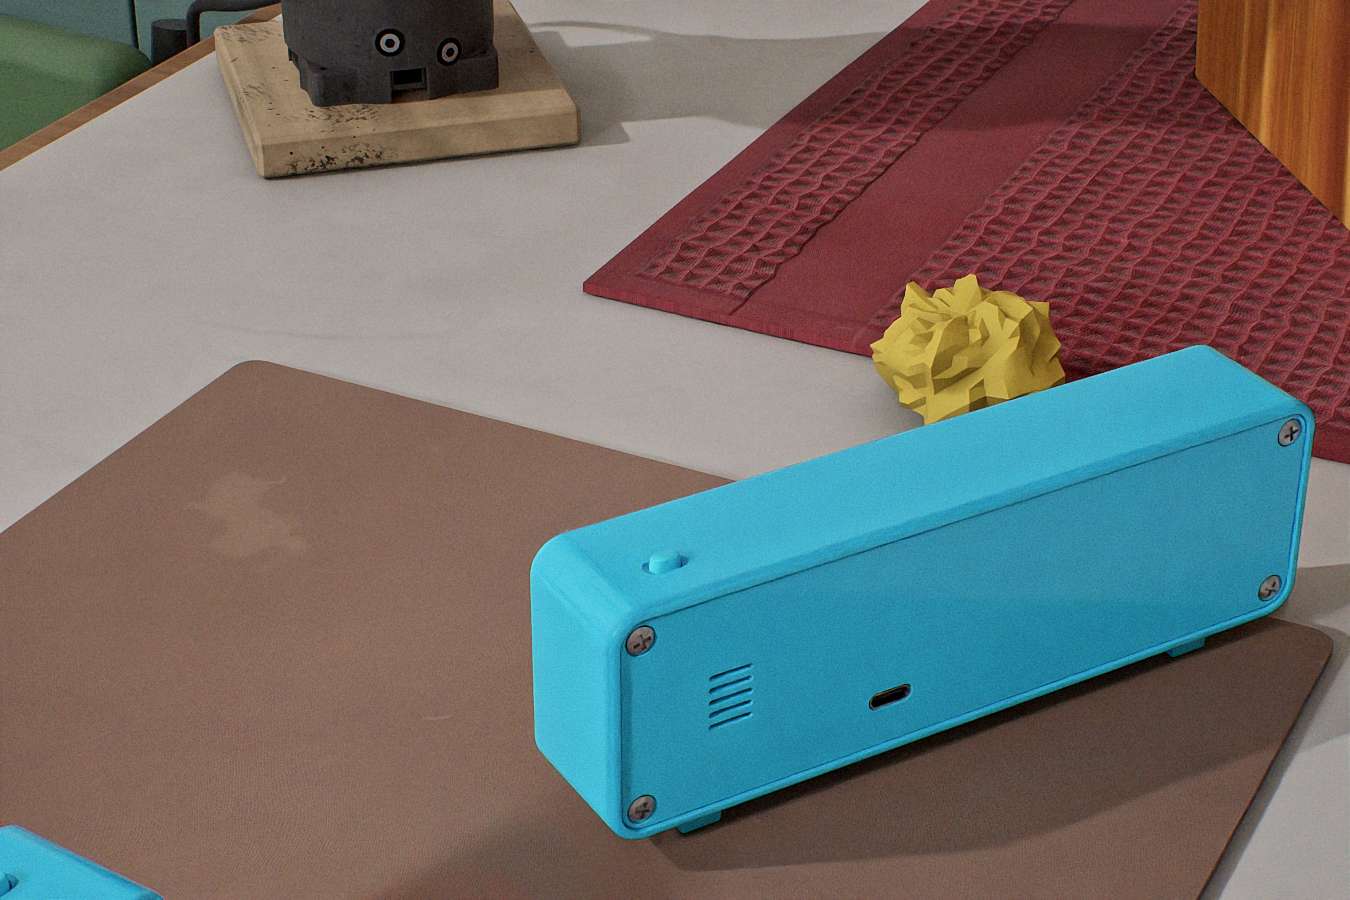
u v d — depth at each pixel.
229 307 0.692
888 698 0.508
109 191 0.754
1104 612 0.526
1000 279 0.699
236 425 0.633
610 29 0.862
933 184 0.752
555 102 0.778
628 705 0.473
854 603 0.490
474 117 0.769
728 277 0.700
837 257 0.710
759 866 0.492
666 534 0.486
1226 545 0.536
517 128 0.773
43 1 1.221
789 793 0.511
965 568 0.501
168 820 0.503
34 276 0.708
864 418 0.642
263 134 0.757
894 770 0.517
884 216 0.732
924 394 0.626
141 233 0.730
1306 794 0.515
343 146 0.761
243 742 0.524
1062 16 0.865
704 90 0.818
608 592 0.470
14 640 0.555
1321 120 0.730
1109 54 0.836
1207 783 0.513
